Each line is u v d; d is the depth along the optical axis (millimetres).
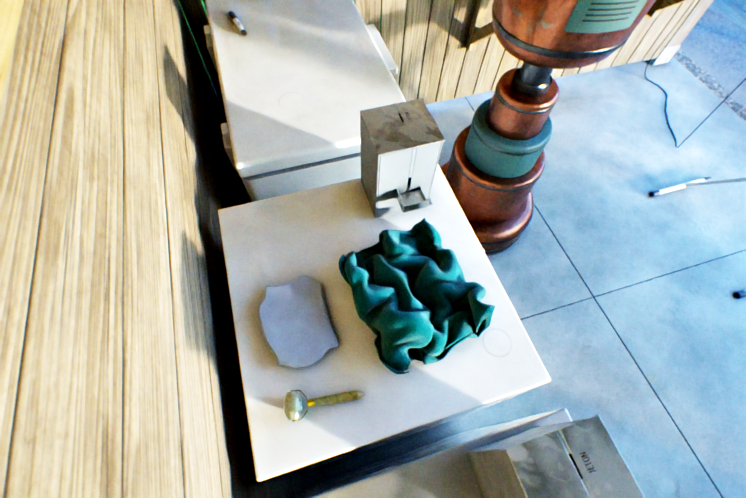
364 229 886
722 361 1611
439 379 723
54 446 298
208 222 984
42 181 367
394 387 714
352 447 665
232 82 1156
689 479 1397
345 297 802
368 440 670
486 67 2178
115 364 409
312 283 795
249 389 709
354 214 906
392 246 787
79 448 324
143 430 428
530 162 1430
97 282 416
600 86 2476
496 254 1850
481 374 728
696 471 1410
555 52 988
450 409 697
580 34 938
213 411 664
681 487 1384
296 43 1256
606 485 454
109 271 447
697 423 1490
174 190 771
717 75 2557
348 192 938
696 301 1744
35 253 338
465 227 892
